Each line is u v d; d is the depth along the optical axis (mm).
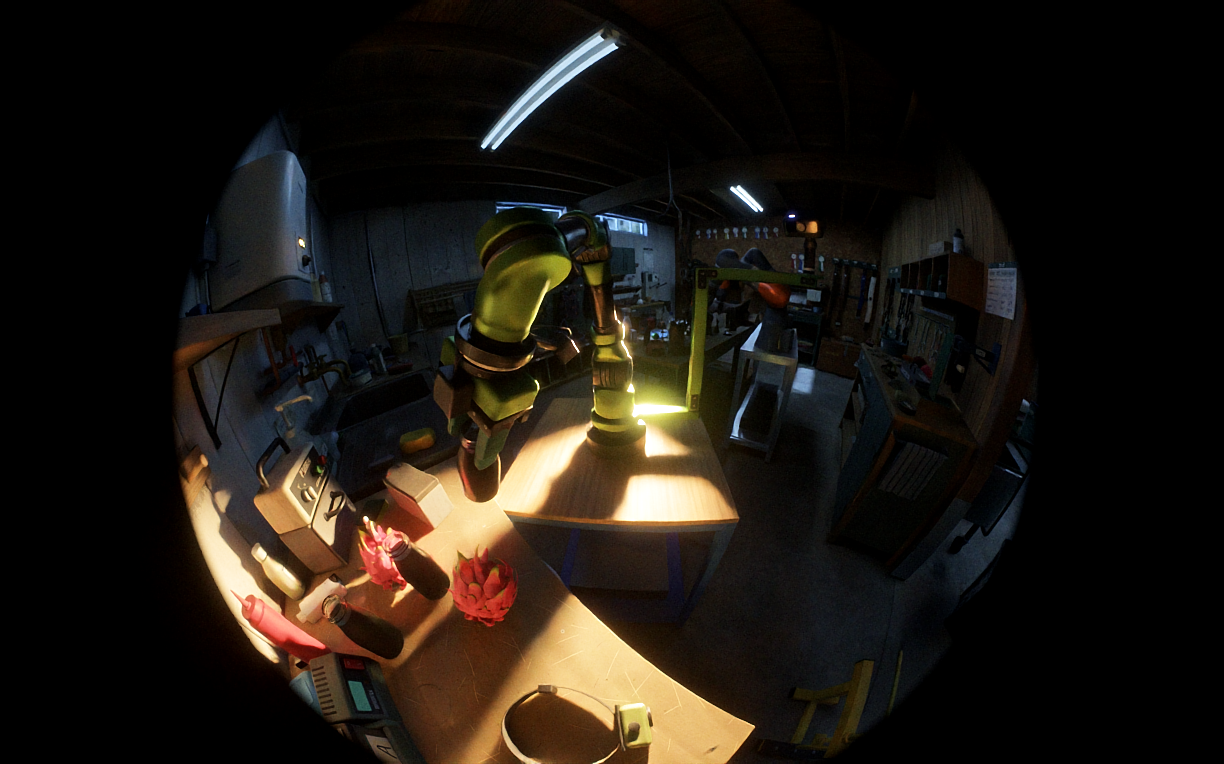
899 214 1330
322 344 1023
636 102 986
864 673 227
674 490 538
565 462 650
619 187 2448
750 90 781
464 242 2261
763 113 985
